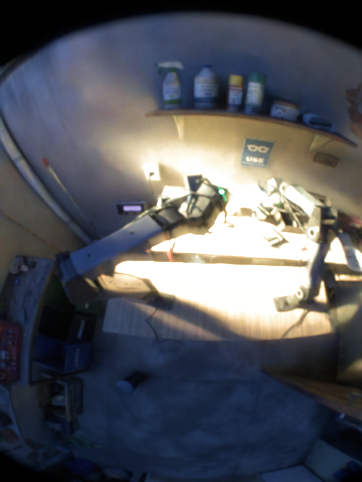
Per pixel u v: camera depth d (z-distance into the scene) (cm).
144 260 157.1
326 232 43.0
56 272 128.2
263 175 84.3
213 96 37.3
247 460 53.8
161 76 32.0
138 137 65.0
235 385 107.3
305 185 85.3
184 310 64.6
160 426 83.9
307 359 115.3
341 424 64.3
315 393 48.0
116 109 47.4
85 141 63.4
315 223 43.7
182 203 41.7
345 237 94.7
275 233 76.0
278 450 58.5
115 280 41.6
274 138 60.2
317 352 117.9
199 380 110.3
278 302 65.0
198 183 34.6
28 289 72.1
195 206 35.2
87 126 54.2
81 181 92.9
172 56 21.0
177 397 101.6
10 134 41.5
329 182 78.4
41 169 77.0
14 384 54.1
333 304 141.1
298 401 93.3
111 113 49.2
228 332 60.2
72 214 129.2
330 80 19.5
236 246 75.2
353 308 116.2
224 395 102.6
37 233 102.0
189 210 36.3
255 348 124.0
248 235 78.4
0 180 56.2
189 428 83.6
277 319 62.3
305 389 55.3
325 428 66.6
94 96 37.4
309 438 62.2
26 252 93.4
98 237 168.2
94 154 73.1
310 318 61.8
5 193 64.1
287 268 74.0
